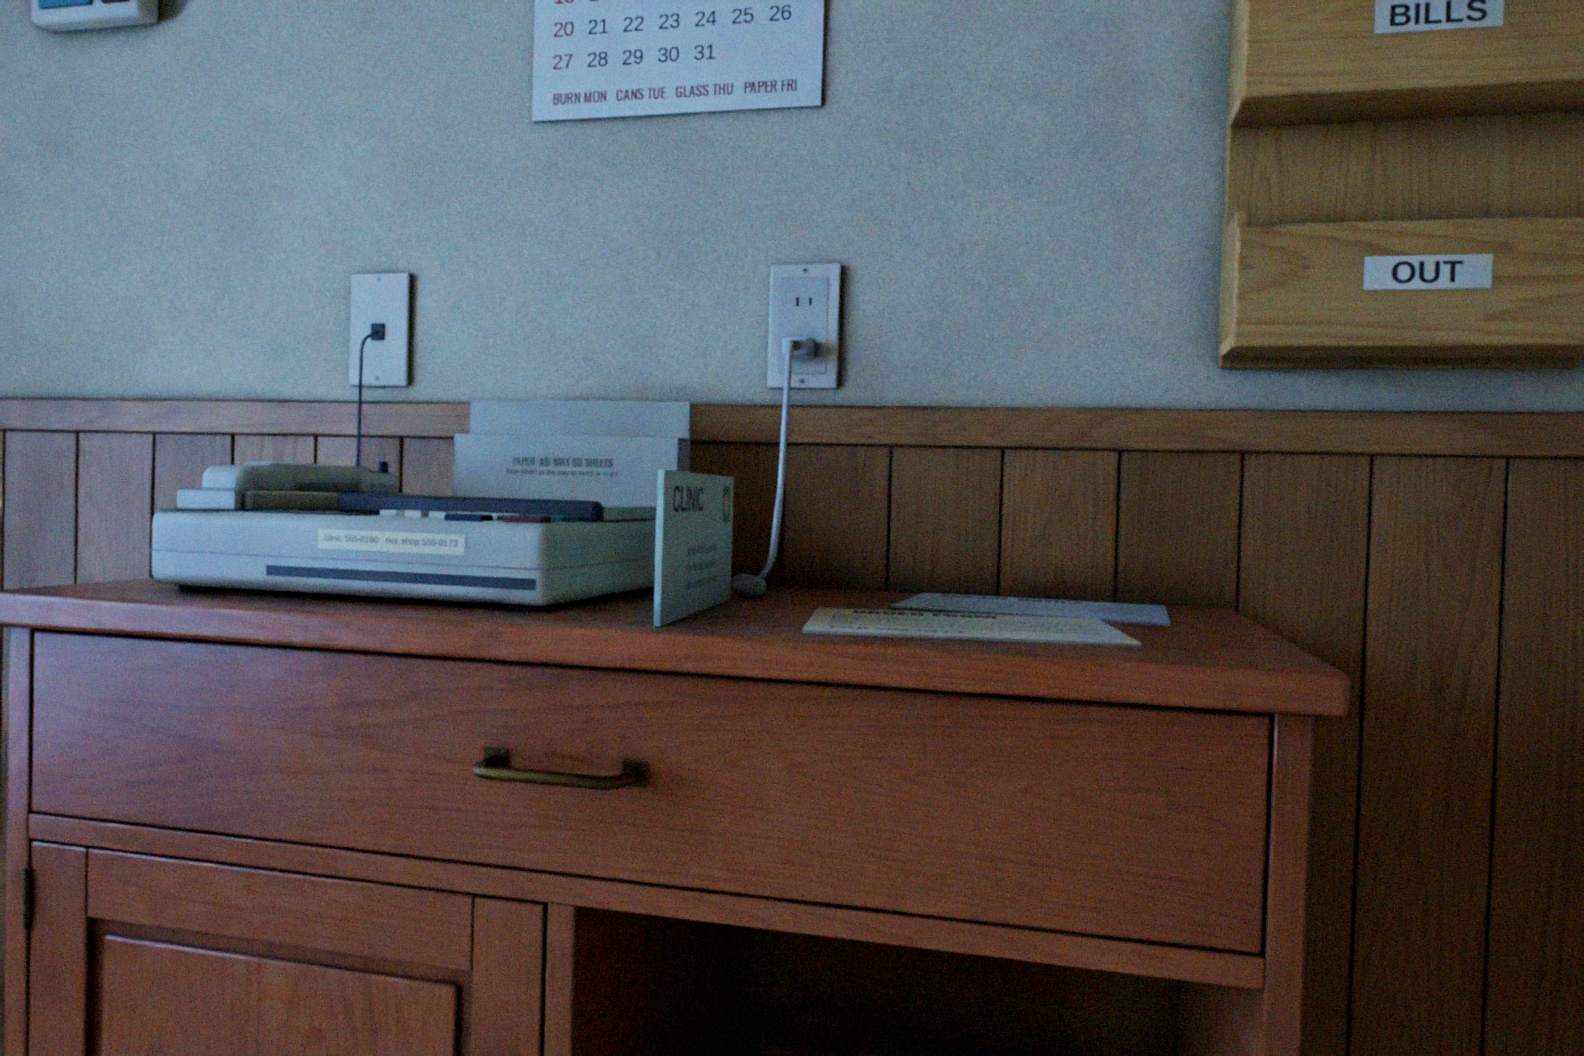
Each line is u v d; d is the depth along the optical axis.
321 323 1.237
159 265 1.286
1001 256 1.062
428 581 0.810
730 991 1.114
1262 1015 0.638
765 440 1.108
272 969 0.792
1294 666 0.632
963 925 0.675
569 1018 0.737
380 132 1.216
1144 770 0.649
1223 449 1.009
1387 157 0.972
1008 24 1.057
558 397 1.172
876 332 1.092
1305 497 0.998
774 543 1.003
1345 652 0.992
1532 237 0.878
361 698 0.769
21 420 1.321
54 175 1.318
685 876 0.716
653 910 0.722
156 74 1.283
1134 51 1.031
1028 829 0.665
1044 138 1.051
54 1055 0.836
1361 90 0.906
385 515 0.861
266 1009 0.794
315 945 0.781
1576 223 0.870
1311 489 0.996
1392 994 0.987
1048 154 1.051
